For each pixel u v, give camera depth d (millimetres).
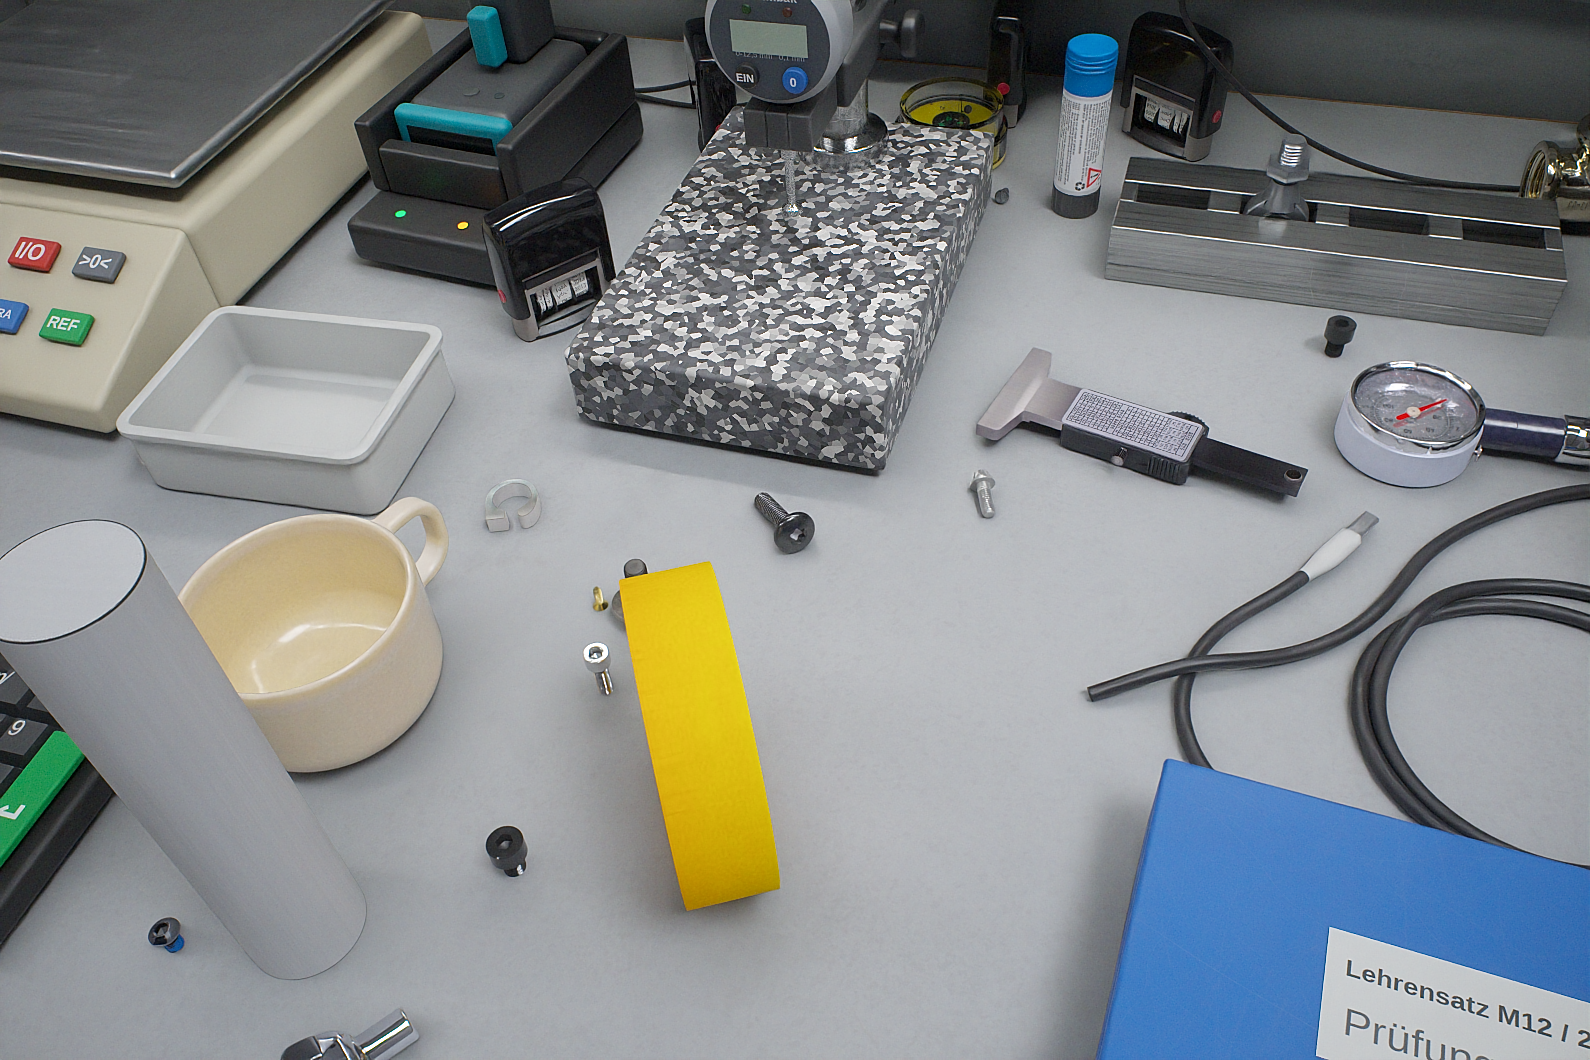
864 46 603
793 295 596
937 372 622
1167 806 406
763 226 637
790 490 572
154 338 629
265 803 372
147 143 655
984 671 497
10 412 629
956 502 561
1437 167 717
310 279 712
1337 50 766
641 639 378
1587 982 359
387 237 690
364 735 461
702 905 397
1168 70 713
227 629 493
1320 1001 361
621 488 580
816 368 558
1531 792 446
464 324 674
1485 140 733
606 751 482
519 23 696
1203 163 735
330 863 413
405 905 443
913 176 660
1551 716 467
